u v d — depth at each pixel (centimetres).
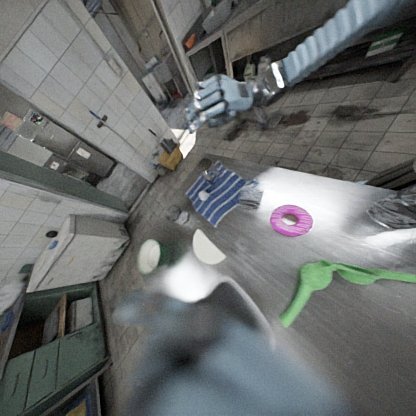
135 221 220.2
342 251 27.6
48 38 103.6
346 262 26.7
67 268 148.8
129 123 169.9
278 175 41.6
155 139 204.8
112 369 131.7
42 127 276.3
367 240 26.4
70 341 129.2
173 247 53.3
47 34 102.5
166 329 5.5
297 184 37.5
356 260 26.1
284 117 140.4
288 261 31.8
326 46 24.1
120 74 142.3
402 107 90.4
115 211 216.8
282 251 33.2
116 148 173.0
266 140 141.2
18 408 87.8
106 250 174.9
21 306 129.0
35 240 158.8
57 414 118.8
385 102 96.9
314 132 116.5
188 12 158.3
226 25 126.3
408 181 40.5
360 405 20.2
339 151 100.3
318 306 26.4
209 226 48.0
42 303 151.1
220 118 27.1
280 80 28.6
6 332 117.2
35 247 162.1
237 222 42.8
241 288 34.8
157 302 6.5
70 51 113.5
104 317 168.1
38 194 141.6
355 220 28.4
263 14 107.3
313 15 94.1
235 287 34.5
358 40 120.8
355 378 21.3
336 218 30.2
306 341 25.5
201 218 51.4
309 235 31.6
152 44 295.0
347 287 25.4
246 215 42.0
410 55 86.7
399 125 87.6
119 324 150.0
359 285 24.7
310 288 25.6
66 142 311.7
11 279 141.9
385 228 25.7
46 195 146.5
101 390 129.0
